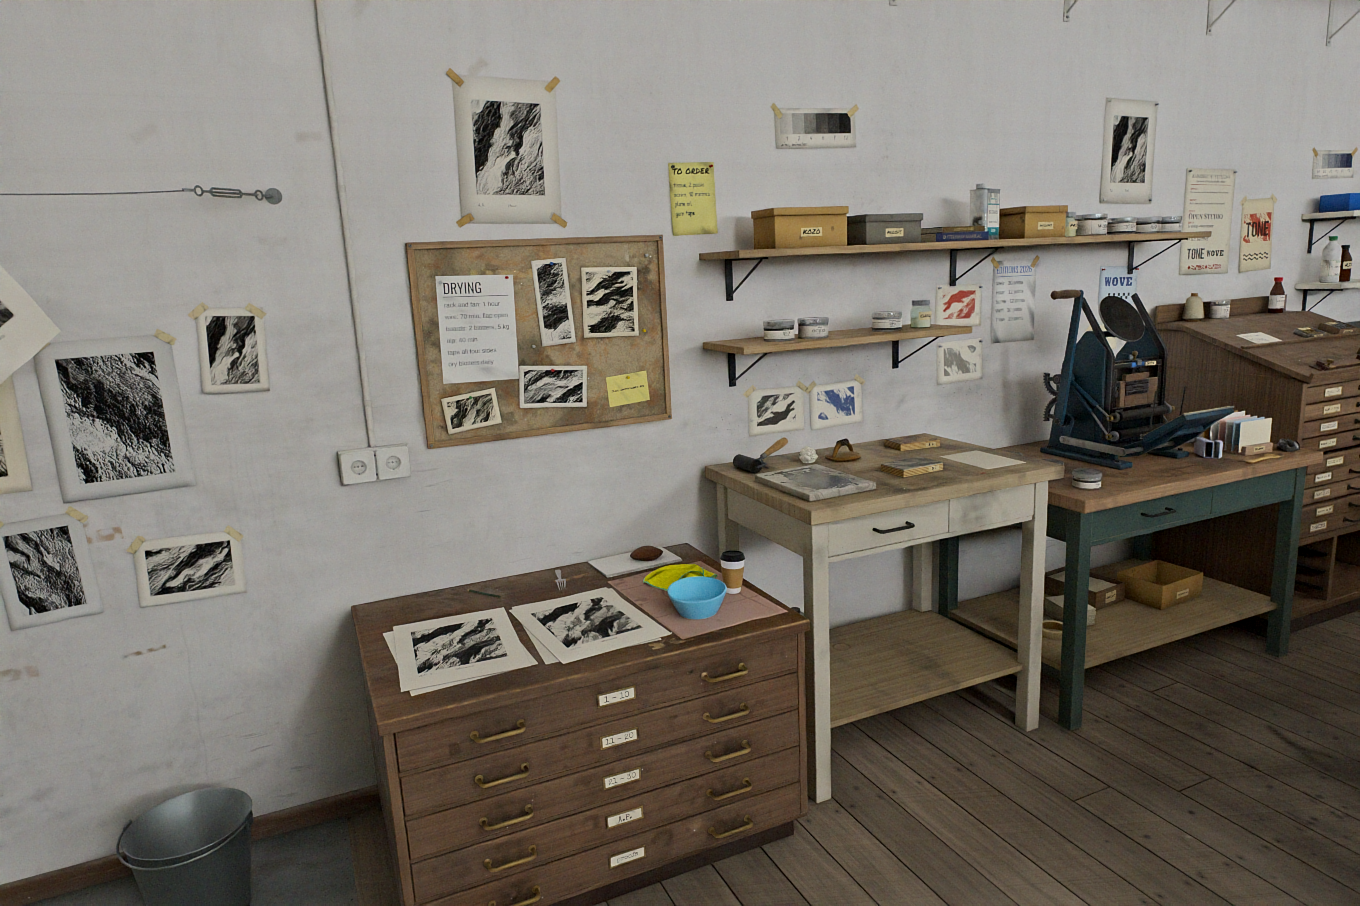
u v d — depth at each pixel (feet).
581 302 8.234
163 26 6.572
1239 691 9.566
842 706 8.217
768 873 7.070
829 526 7.499
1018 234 9.498
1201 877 6.798
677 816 6.847
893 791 8.075
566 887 6.517
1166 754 8.453
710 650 6.651
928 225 9.806
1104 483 8.880
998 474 8.134
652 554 8.465
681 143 8.431
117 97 6.527
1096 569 11.574
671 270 8.608
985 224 9.344
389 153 7.368
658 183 8.402
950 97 9.641
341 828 7.909
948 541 10.290
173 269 6.860
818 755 7.854
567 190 8.048
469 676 6.261
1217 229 11.789
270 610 7.582
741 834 7.139
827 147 9.088
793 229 8.238
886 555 10.352
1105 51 10.459
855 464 8.793
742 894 6.849
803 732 7.221
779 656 6.980
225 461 7.241
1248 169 11.863
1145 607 10.291
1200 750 8.494
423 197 7.539
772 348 8.215
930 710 9.475
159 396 6.958
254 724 7.686
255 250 7.074
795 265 9.181
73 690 7.058
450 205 7.642
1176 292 11.677
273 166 7.028
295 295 7.251
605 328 8.354
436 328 7.723
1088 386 9.716
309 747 7.918
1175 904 6.535
